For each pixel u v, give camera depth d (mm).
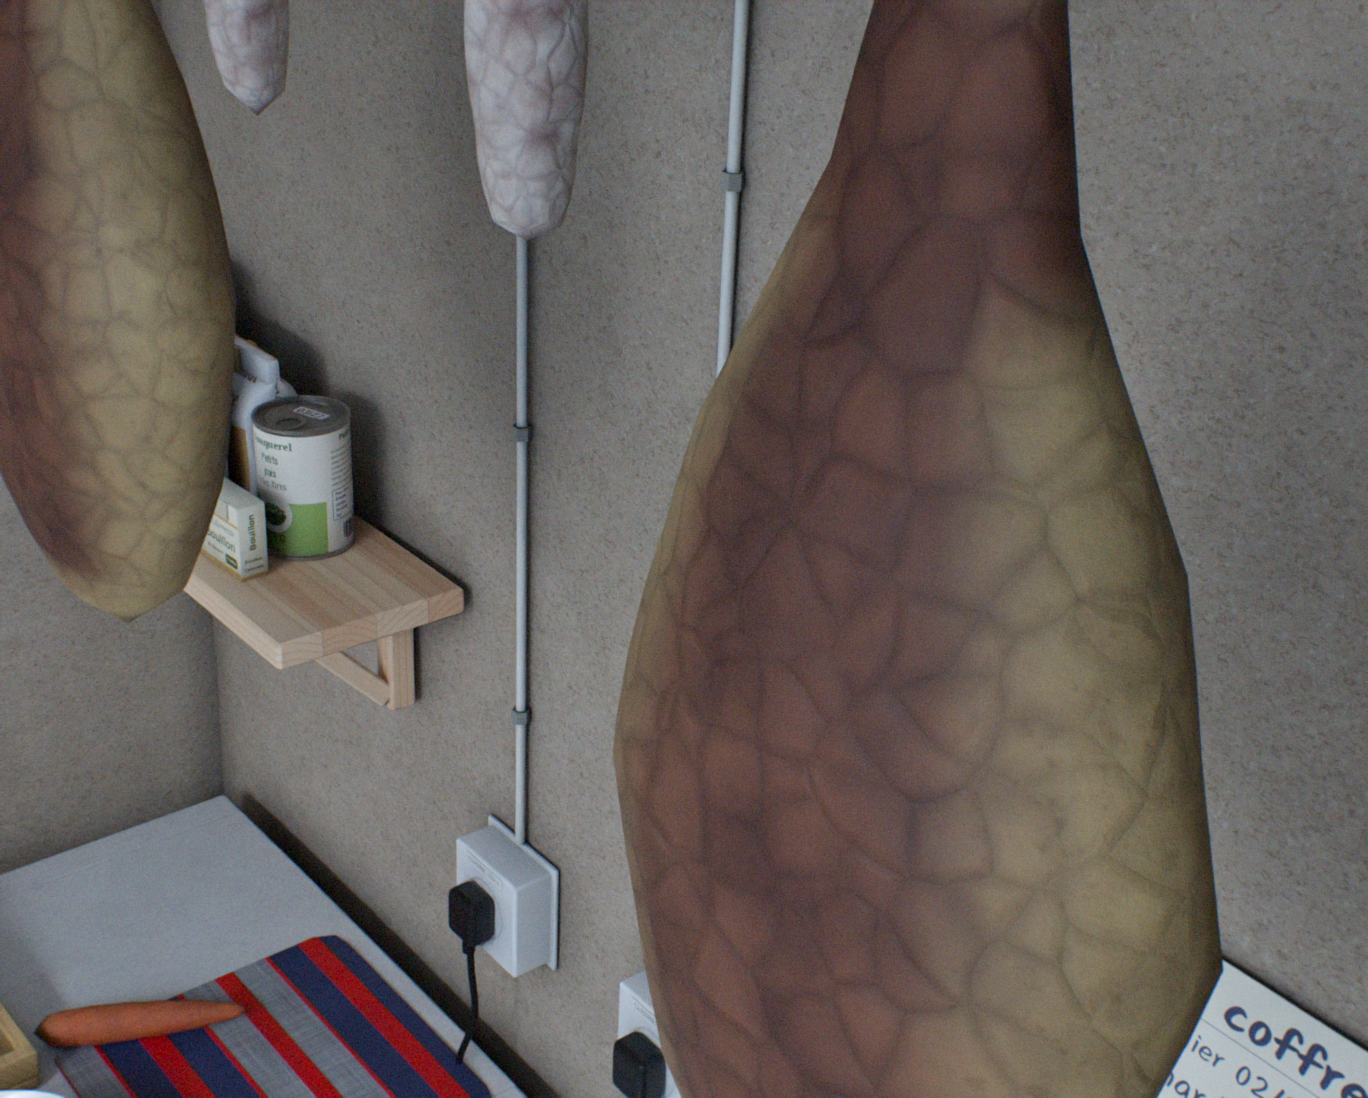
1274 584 899
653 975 659
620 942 1452
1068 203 496
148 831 1863
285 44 815
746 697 560
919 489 510
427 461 1507
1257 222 859
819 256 533
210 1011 1603
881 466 517
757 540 548
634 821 632
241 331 1711
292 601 1463
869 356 518
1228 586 919
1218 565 920
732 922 594
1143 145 897
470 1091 1557
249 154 1613
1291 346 861
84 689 1868
